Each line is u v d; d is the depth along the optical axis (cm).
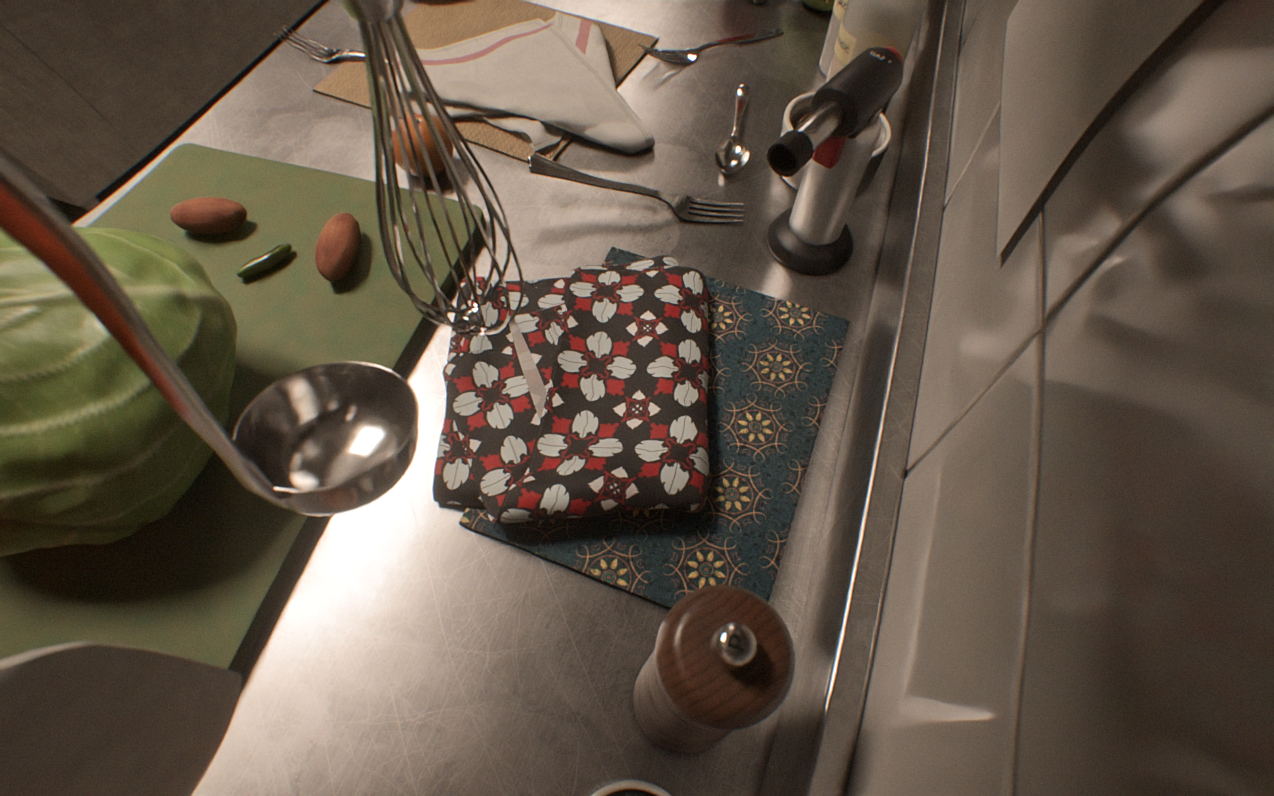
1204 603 11.6
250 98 60.4
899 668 25.4
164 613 35.7
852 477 36.6
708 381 45.4
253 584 36.8
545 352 44.7
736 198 54.8
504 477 40.1
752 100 61.3
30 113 146.0
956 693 19.8
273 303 46.5
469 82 58.7
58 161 150.4
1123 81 20.5
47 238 11.6
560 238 52.1
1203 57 18.2
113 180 160.0
